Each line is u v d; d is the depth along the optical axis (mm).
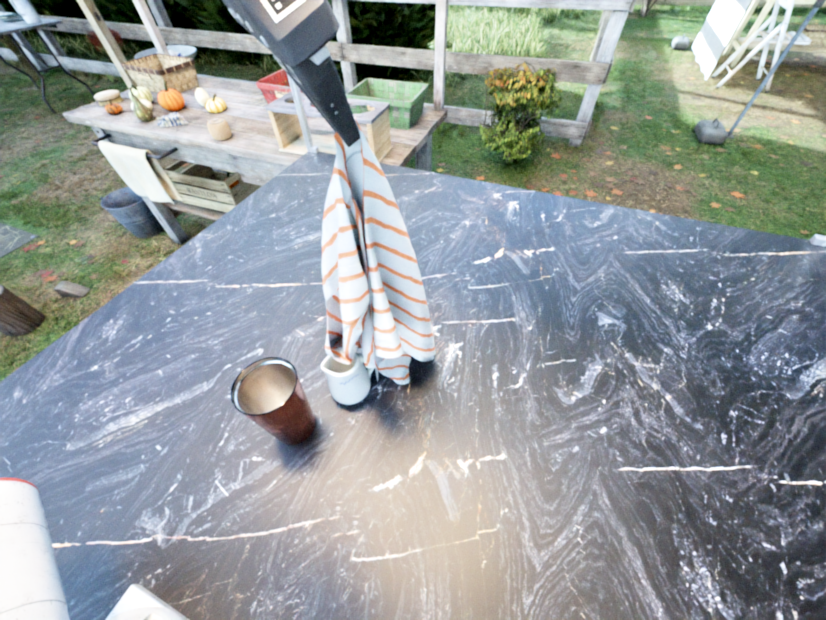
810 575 432
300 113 1125
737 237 858
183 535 475
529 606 418
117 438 565
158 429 573
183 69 1836
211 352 672
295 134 1424
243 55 4868
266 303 753
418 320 483
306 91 240
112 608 428
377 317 400
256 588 435
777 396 585
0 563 298
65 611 313
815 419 558
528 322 700
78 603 432
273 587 435
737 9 3767
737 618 408
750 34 4123
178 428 573
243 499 501
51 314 1938
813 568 437
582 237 874
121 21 4637
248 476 521
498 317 711
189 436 564
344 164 314
